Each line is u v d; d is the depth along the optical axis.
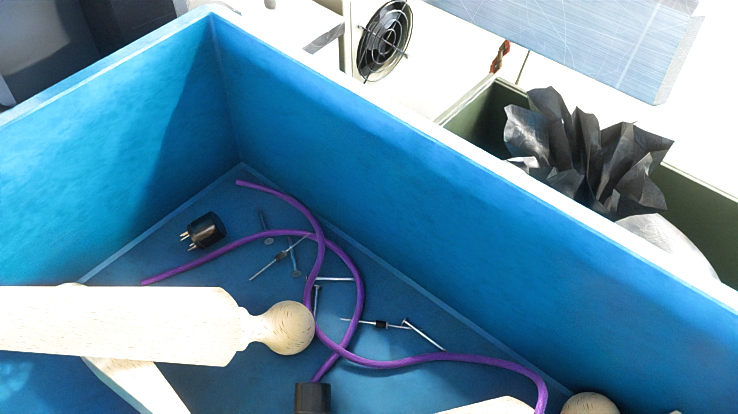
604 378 0.393
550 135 0.652
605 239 0.322
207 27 0.457
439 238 0.425
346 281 0.488
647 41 0.183
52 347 0.371
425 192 0.404
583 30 0.195
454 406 0.424
